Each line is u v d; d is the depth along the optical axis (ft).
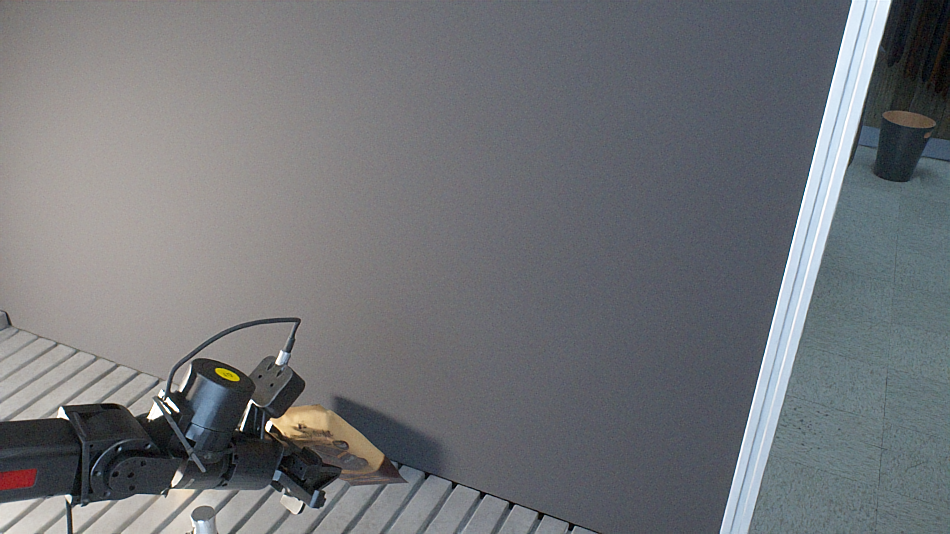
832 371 9.271
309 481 2.865
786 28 2.627
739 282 3.030
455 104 3.186
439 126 3.251
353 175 3.506
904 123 13.969
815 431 8.398
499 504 3.897
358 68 3.287
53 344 4.777
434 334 3.683
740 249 2.978
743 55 2.709
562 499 3.783
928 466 8.041
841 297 10.621
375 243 3.606
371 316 3.784
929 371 9.356
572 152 3.079
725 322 3.116
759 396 3.073
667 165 2.958
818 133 2.716
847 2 2.531
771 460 8.009
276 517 3.768
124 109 3.859
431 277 3.563
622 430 3.499
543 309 3.407
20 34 3.923
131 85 3.783
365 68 3.275
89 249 4.354
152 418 2.633
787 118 2.735
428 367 3.775
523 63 3.013
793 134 2.748
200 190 3.879
